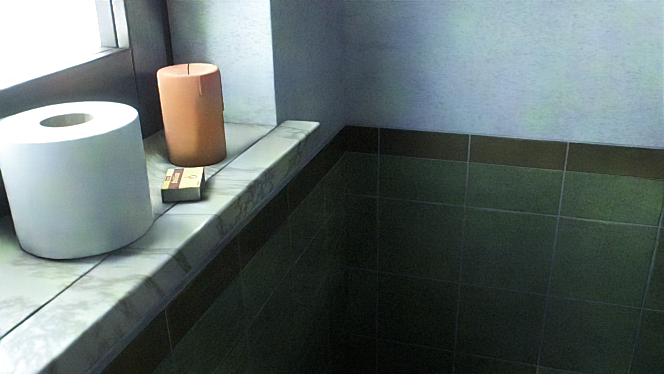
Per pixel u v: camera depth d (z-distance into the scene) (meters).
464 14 0.964
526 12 0.936
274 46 0.776
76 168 0.468
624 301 1.055
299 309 0.949
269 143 0.745
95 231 0.491
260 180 0.653
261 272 0.791
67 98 0.609
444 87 1.017
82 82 0.627
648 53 0.906
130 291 0.452
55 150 0.459
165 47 0.797
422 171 1.077
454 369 1.215
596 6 0.903
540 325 1.121
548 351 1.136
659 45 0.897
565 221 1.033
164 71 0.661
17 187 0.476
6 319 0.419
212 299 0.668
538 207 1.038
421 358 1.228
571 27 0.925
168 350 0.592
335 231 1.093
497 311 1.137
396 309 1.202
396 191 1.106
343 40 1.039
